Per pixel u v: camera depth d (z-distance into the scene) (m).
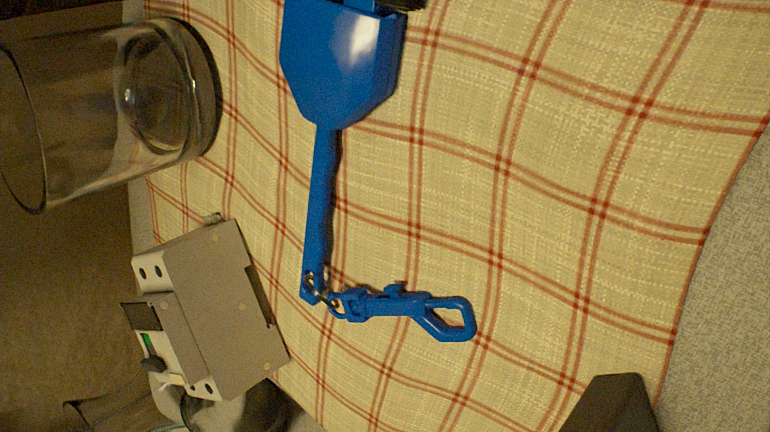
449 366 0.252
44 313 0.457
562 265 0.206
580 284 0.203
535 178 0.201
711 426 0.189
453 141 0.217
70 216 0.445
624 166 0.180
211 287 0.294
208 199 0.322
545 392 0.228
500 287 0.225
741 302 0.171
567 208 0.197
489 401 0.247
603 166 0.183
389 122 0.231
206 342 0.287
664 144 0.170
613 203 0.187
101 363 0.533
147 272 0.291
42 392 0.483
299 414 0.343
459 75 0.206
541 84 0.189
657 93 0.166
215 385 0.287
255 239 0.308
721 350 0.179
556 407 0.227
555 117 0.190
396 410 0.283
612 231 0.189
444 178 0.224
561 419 0.227
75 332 0.493
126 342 0.550
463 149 0.215
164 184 0.344
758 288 0.166
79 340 0.500
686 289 0.179
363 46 0.208
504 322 0.229
